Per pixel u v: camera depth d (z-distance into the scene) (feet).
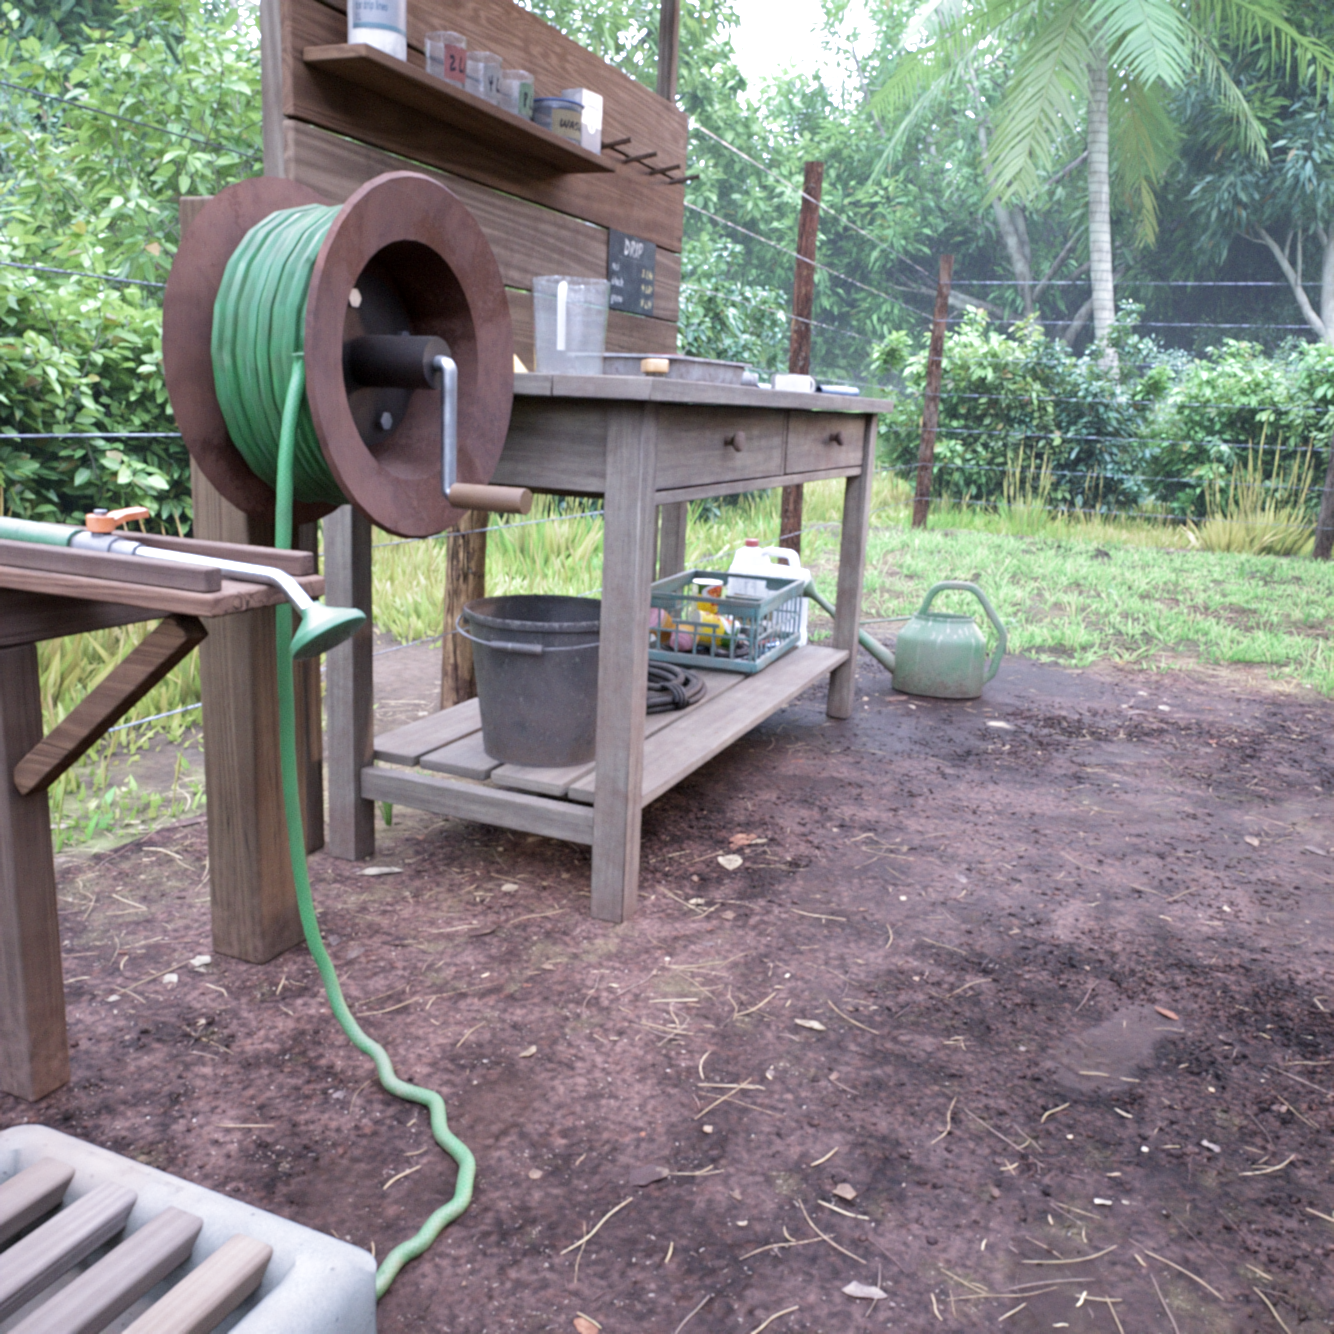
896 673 10.793
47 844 3.996
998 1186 3.898
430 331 4.794
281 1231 2.237
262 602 3.410
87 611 4.022
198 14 18.345
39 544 3.537
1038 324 93.053
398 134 6.163
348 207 3.880
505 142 6.955
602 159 7.515
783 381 7.537
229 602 3.286
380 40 5.508
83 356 11.967
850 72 105.660
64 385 10.801
